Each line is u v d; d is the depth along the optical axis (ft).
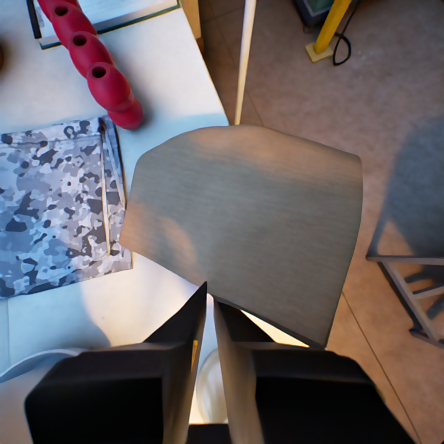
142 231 0.611
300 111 3.645
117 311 0.618
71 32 0.628
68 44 0.597
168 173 0.591
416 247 3.011
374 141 3.426
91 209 0.670
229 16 4.227
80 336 0.609
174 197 0.578
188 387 0.221
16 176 0.706
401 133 3.427
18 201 0.685
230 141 0.571
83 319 0.619
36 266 0.646
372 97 3.613
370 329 2.803
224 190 0.521
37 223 0.669
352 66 3.780
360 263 2.999
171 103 0.782
